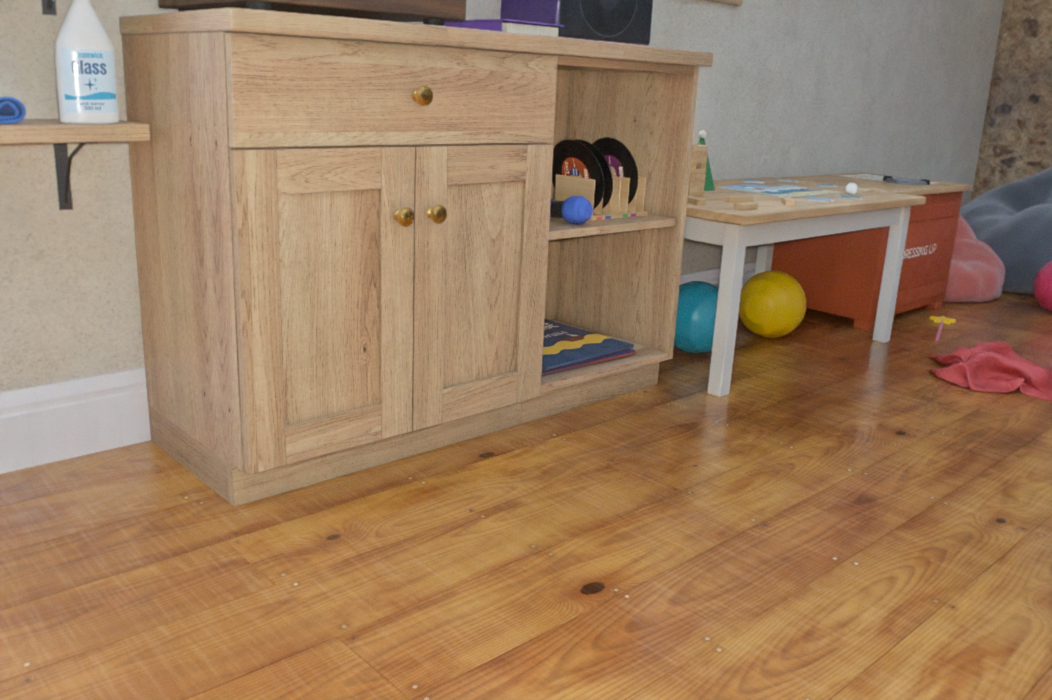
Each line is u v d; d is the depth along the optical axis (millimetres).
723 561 1475
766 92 3057
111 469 1703
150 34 1523
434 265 1679
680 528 1580
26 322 1648
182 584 1334
